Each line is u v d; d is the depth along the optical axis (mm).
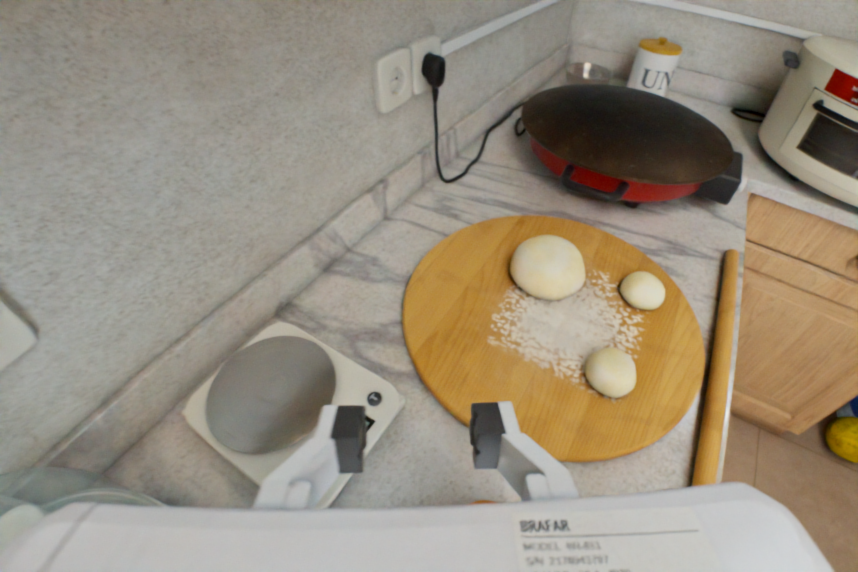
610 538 89
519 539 89
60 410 348
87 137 292
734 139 963
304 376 456
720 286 606
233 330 496
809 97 729
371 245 659
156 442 426
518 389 466
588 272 601
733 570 81
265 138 444
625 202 745
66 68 261
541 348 506
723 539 88
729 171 690
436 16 623
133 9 282
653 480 409
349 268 622
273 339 491
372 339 531
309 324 546
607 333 522
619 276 596
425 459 424
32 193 272
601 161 657
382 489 402
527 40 976
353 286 596
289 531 89
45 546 78
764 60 1005
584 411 447
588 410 448
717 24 1015
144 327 400
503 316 541
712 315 566
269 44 399
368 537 88
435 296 564
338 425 131
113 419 389
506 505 98
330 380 454
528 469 121
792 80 784
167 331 427
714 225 713
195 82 350
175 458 415
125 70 296
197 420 423
